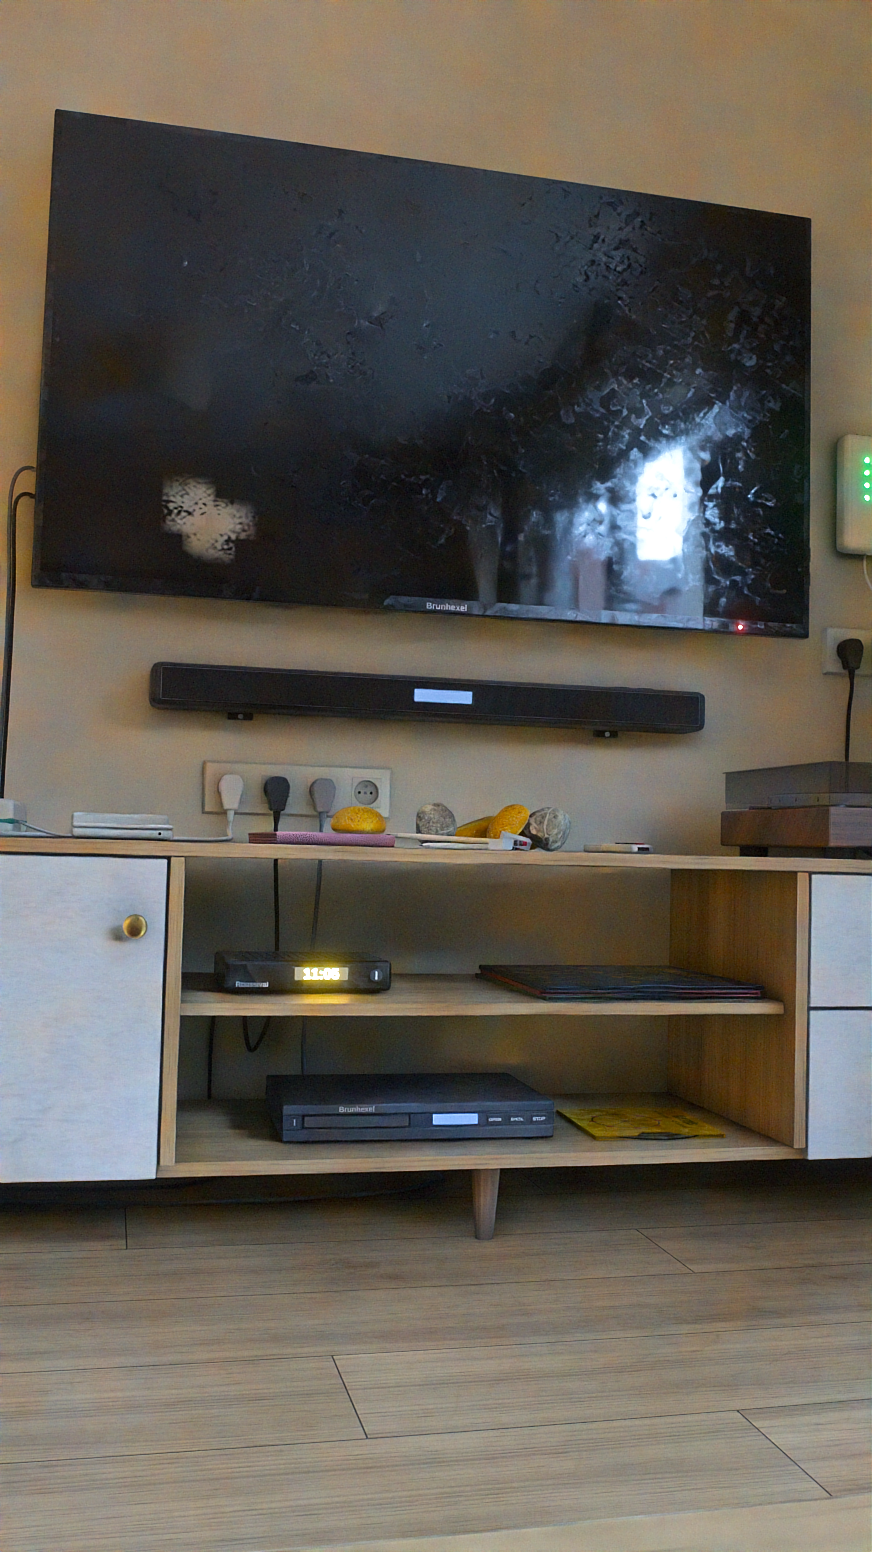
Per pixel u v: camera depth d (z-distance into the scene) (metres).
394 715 2.061
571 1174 2.089
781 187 2.362
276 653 2.114
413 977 2.022
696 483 2.176
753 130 2.355
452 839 1.803
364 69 2.196
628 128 2.299
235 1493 1.028
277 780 2.066
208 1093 2.042
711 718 2.278
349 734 2.134
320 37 2.182
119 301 1.978
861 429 2.373
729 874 1.982
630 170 2.296
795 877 1.790
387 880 2.136
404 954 2.136
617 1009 1.750
